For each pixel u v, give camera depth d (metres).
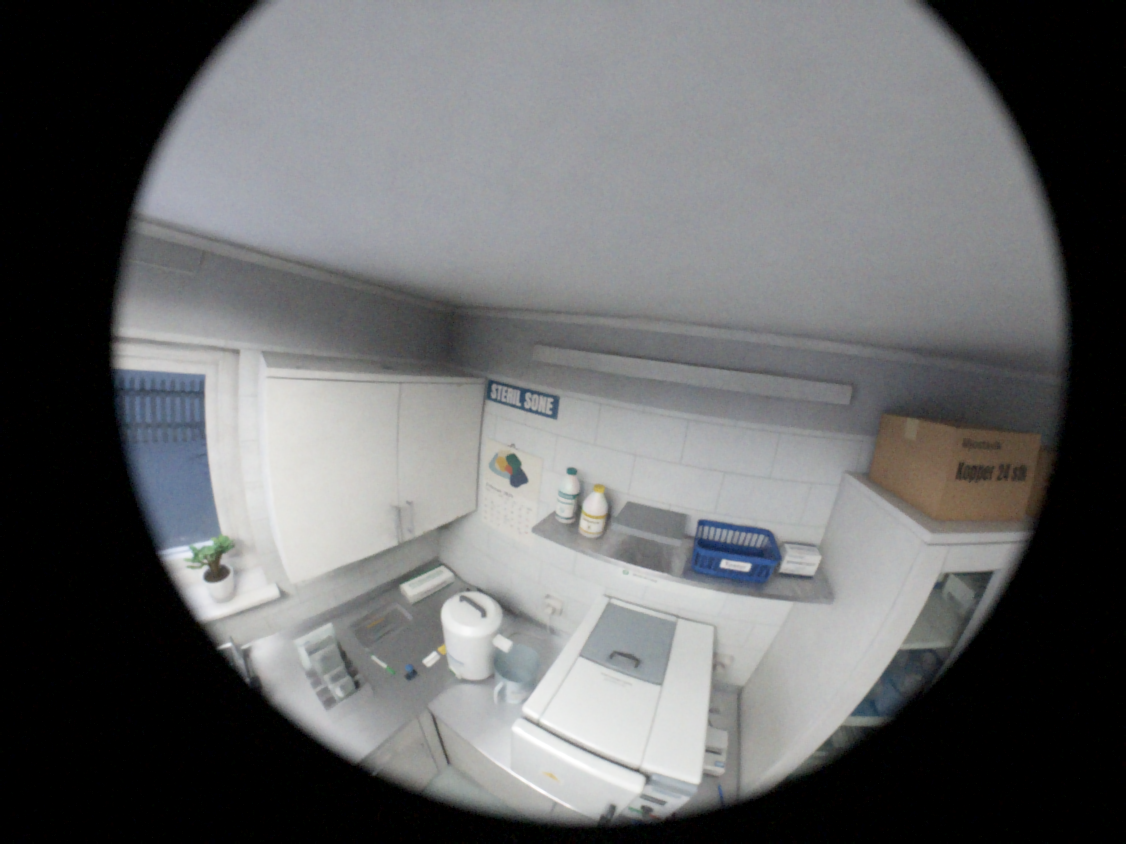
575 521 0.814
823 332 0.594
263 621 0.339
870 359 0.612
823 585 0.442
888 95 0.064
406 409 0.781
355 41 0.071
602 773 0.196
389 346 0.983
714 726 0.421
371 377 0.660
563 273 0.532
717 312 0.637
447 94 0.125
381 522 0.663
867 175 0.120
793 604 0.574
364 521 0.606
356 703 0.306
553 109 0.143
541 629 0.909
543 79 0.118
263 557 0.425
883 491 0.426
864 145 0.100
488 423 1.131
